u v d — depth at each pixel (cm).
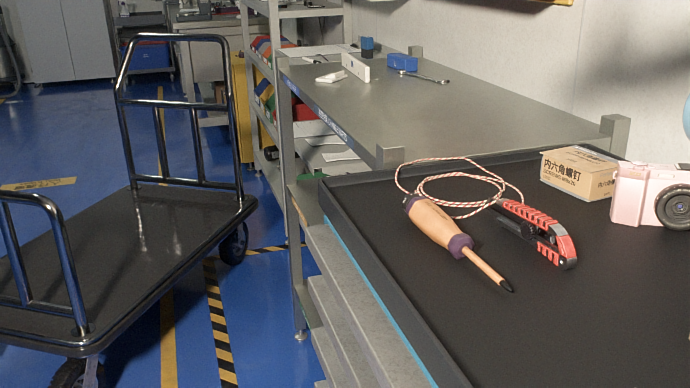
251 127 344.8
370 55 202.0
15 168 382.7
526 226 65.9
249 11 406.4
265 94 317.1
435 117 115.6
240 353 199.2
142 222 229.2
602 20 104.2
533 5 123.0
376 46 218.4
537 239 66.4
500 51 137.6
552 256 63.6
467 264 64.1
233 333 209.8
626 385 45.9
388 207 78.8
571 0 110.3
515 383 46.5
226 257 246.0
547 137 101.6
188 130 453.6
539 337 51.9
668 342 50.7
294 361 194.5
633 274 61.2
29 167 383.7
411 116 116.8
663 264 62.9
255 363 194.2
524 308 56.0
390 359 55.4
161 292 186.1
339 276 69.8
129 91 590.8
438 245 68.4
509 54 134.1
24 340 162.7
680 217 69.3
